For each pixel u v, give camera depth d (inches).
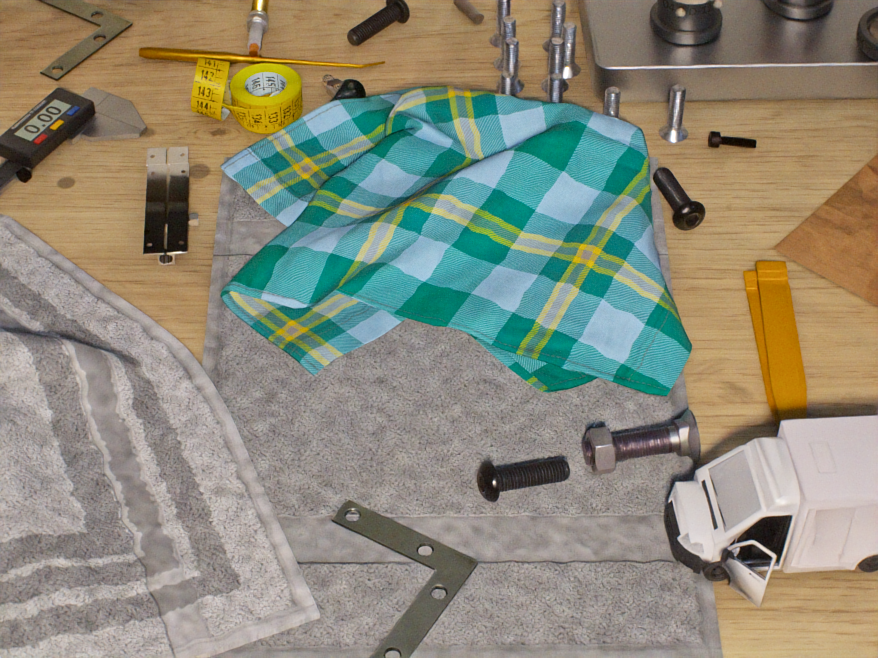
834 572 34.54
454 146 41.85
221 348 38.58
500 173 39.53
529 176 39.81
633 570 34.40
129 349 38.51
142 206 42.08
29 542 34.08
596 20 47.18
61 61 45.95
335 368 38.17
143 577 34.06
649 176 40.36
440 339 38.78
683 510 34.06
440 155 41.57
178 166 42.52
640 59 45.97
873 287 40.06
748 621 33.73
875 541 33.71
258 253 39.61
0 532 34.30
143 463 36.24
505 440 36.74
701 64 44.06
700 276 40.42
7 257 40.59
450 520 35.26
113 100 44.70
